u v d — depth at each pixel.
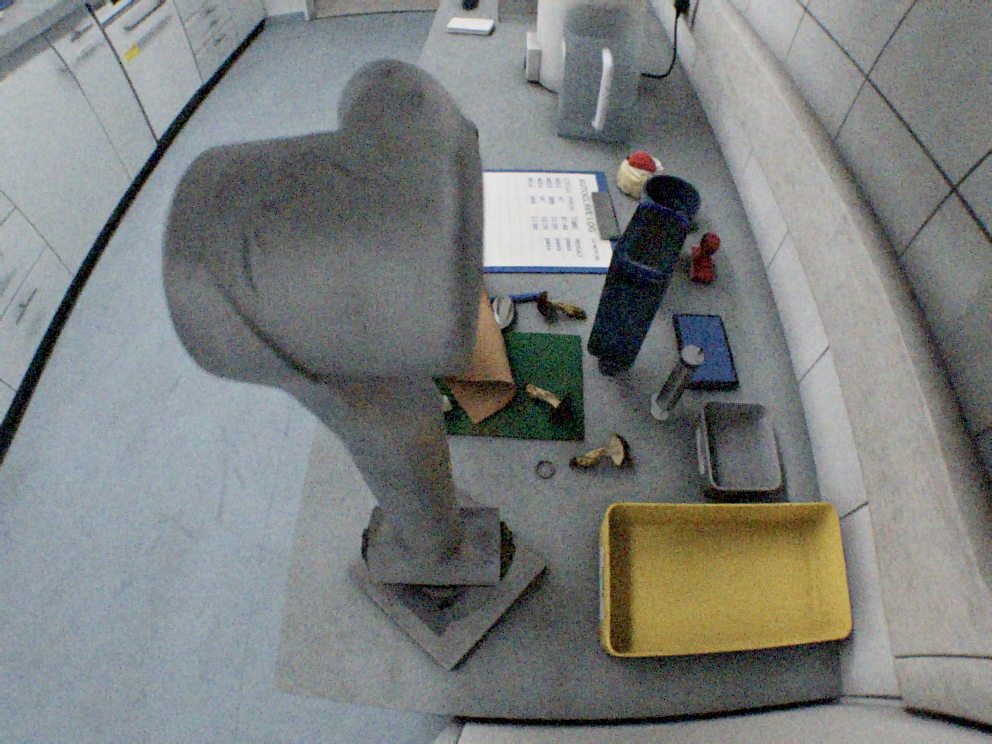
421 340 0.120
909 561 0.357
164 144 2.409
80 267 1.931
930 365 0.378
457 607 0.496
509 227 0.791
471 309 0.121
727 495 0.565
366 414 0.181
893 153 0.434
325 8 3.336
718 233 0.801
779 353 0.687
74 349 1.774
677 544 0.557
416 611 0.488
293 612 0.521
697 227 0.806
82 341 1.793
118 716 1.151
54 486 1.488
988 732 0.284
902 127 0.416
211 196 0.109
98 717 1.146
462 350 0.126
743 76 0.695
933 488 0.340
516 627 0.519
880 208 0.466
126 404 1.653
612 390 0.657
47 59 1.514
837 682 0.470
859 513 0.497
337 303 0.113
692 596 0.528
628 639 0.508
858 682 0.443
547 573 0.547
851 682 0.454
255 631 1.308
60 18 1.527
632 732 0.398
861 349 0.456
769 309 0.725
